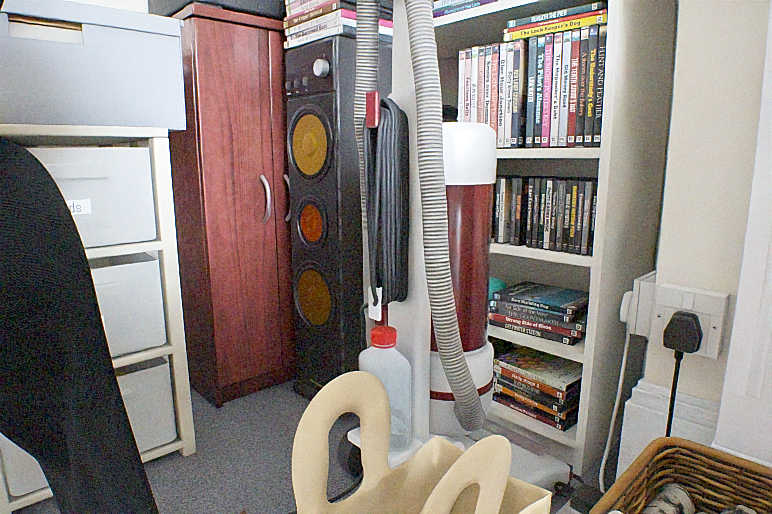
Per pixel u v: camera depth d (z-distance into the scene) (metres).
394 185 0.628
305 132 0.991
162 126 0.840
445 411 0.721
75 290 0.274
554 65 0.796
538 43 0.811
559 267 1.098
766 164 0.521
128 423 0.270
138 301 1.210
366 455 0.418
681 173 0.651
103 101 0.769
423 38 0.554
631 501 0.509
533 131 0.841
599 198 0.758
